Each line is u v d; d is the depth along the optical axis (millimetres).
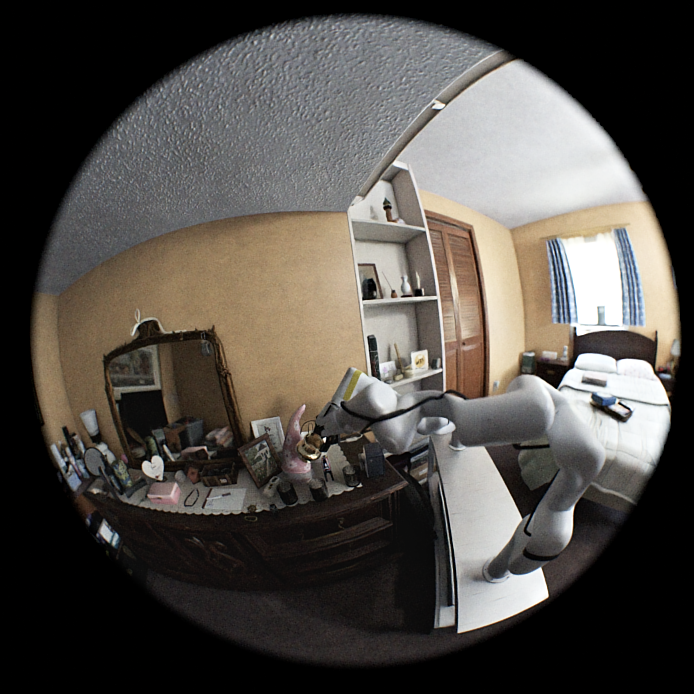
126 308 547
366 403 355
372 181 771
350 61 115
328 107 281
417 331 1482
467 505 541
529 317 2209
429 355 1389
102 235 267
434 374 1361
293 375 919
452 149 865
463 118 536
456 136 720
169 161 244
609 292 866
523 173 874
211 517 400
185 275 687
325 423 462
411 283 1440
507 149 676
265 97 191
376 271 1295
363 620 254
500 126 483
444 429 735
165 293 651
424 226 1164
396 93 229
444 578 402
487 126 533
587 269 1127
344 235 968
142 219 406
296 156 478
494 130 544
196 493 497
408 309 1440
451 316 1679
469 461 801
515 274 2161
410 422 353
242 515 452
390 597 403
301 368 932
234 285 790
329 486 637
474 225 1762
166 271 640
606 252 781
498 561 197
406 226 1109
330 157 516
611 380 696
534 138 425
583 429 134
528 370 2075
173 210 489
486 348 1871
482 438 237
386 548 666
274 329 875
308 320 931
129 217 333
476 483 641
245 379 834
